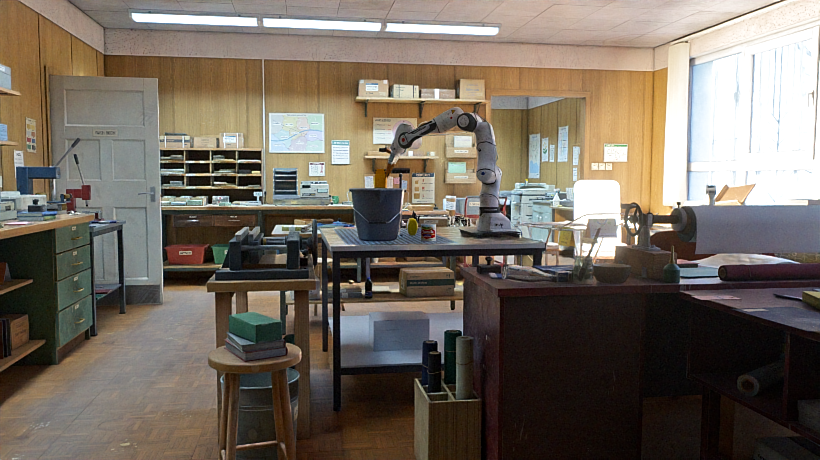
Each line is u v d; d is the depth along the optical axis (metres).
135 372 4.023
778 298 2.273
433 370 2.632
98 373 3.999
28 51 5.428
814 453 2.285
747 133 6.935
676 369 2.671
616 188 7.335
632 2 6.337
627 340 2.449
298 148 7.916
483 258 7.601
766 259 2.776
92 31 7.075
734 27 6.937
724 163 7.335
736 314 2.106
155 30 7.564
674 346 2.662
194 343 4.734
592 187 7.345
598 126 8.486
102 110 5.948
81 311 4.601
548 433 2.428
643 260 2.626
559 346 2.409
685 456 2.744
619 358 2.449
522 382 2.398
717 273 2.695
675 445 2.731
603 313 2.426
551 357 2.407
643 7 6.520
